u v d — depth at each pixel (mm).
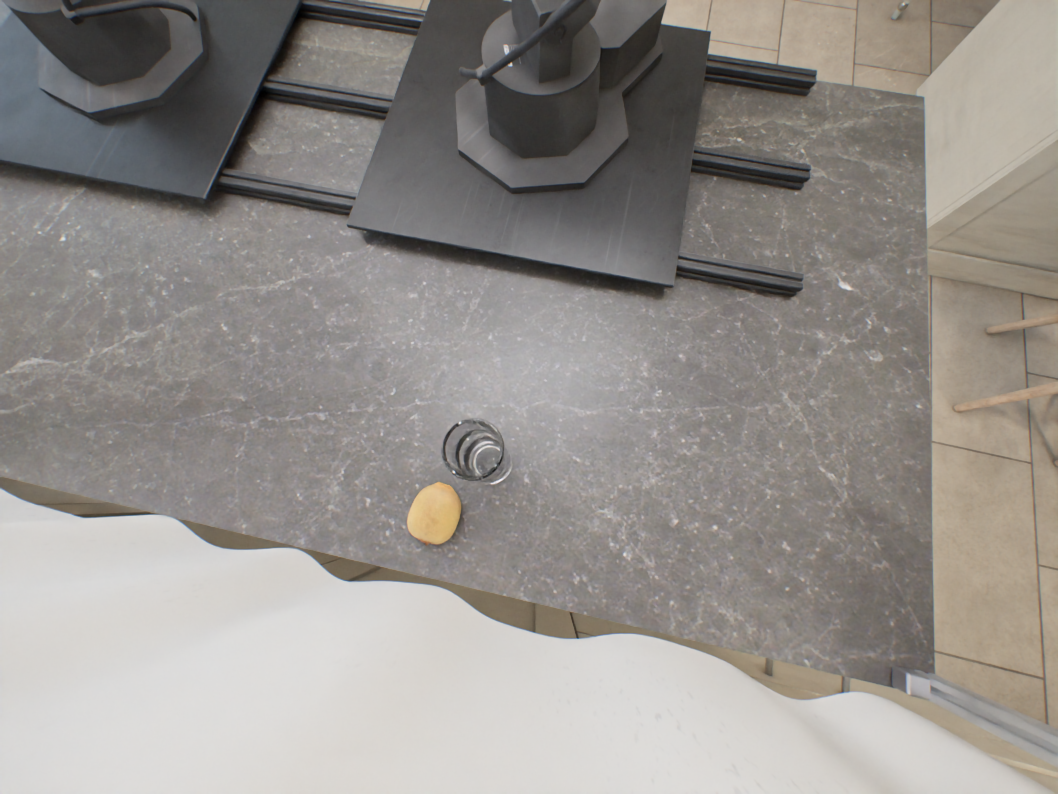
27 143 483
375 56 546
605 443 418
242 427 425
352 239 479
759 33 1624
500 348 444
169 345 448
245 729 145
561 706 254
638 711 245
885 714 327
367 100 502
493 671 274
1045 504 1181
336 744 153
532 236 447
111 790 114
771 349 442
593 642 362
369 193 463
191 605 246
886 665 368
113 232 483
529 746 205
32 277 470
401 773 157
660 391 431
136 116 492
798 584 385
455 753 181
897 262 466
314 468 415
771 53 1599
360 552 395
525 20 375
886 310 452
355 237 479
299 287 464
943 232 1188
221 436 423
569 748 212
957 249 1244
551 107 404
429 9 530
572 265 438
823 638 374
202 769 124
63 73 497
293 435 423
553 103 401
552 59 377
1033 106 959
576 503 404
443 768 170
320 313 456
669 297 457
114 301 462
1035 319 1183
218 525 402
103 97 488
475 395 432
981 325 1317
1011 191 1025
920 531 395
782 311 452
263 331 451
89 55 463
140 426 426
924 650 371
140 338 450
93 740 134
